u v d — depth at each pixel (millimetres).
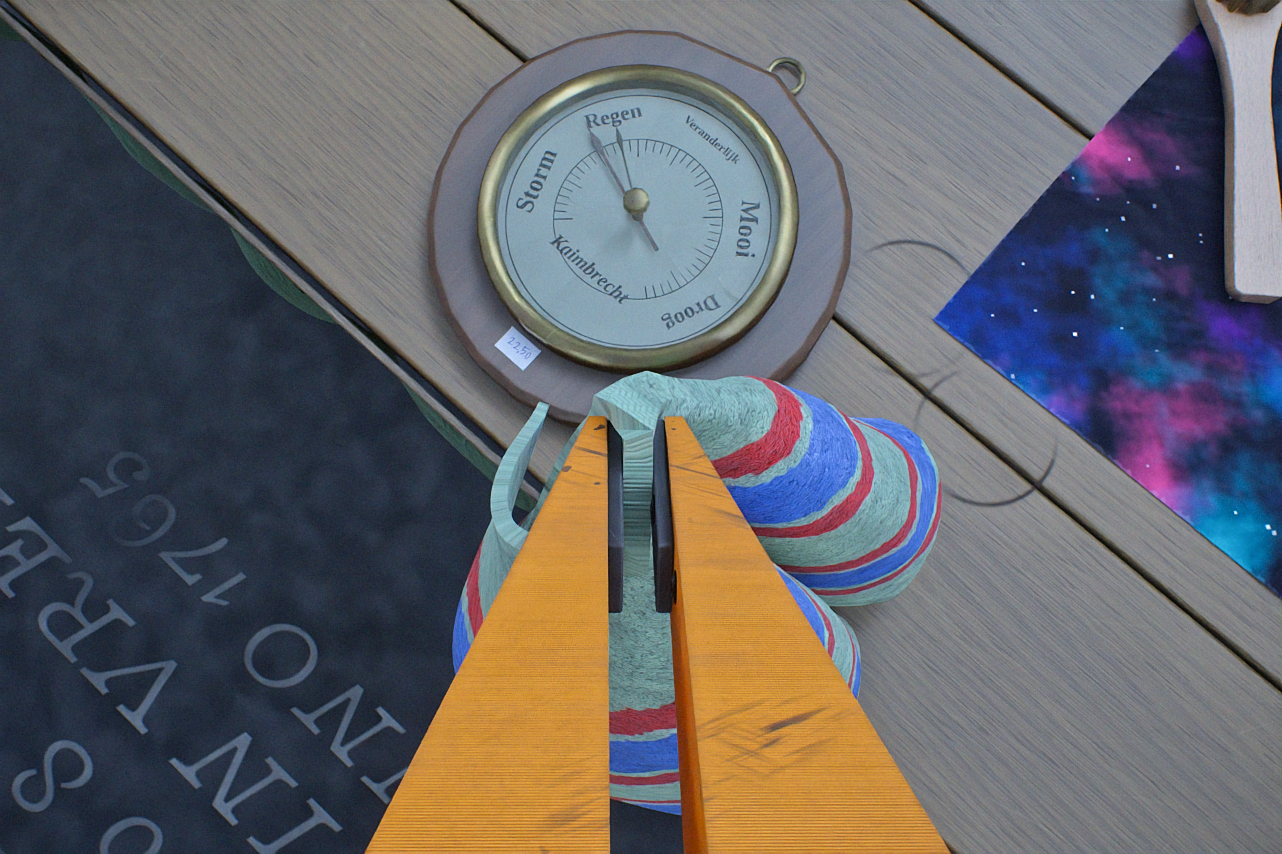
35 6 672
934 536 546
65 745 1344
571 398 601
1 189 1474
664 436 187
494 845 111
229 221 652
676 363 591
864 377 617
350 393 1410
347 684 1347
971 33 651
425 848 111
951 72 647
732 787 118
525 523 404
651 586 216
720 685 132
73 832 1326
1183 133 634
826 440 308
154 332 1432
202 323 1432
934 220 631
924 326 621
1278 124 634
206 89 659
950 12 653
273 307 1433
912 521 457
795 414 282
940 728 583
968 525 601
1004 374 613
